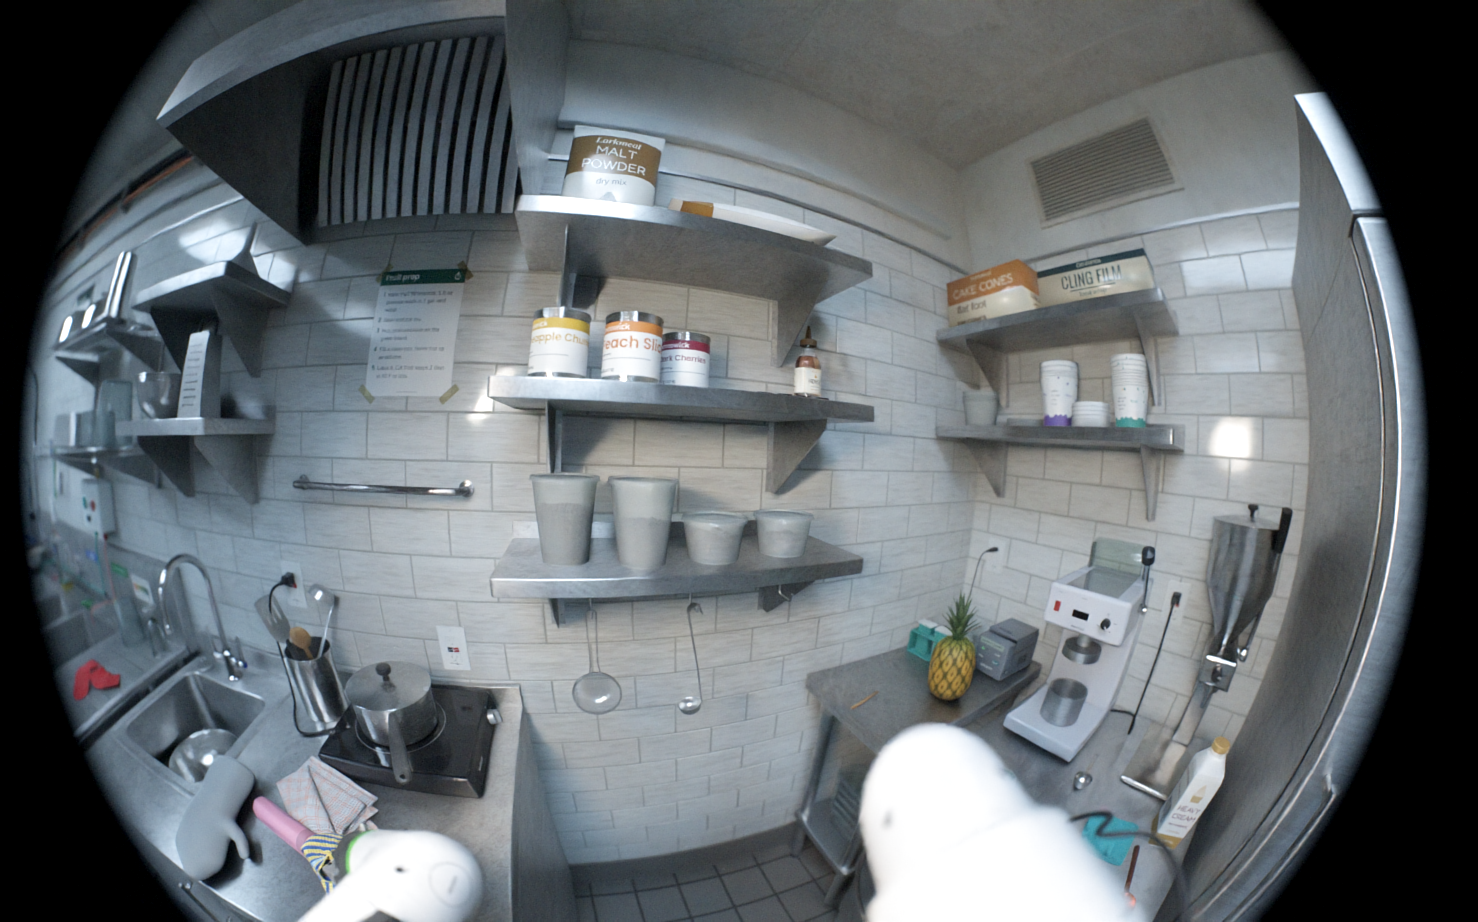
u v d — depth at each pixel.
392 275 0.626
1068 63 0.456
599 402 0.598
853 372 1.035
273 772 0.256
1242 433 0.389
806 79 0.879
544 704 0.803
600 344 0.810
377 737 0.434
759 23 0.661
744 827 1.036
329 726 0.459
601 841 0.862
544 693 0.803
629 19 0.634
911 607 1.182
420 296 0.659
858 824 0.763
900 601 1.159
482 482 0.742
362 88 0.359
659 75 0.786
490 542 0.753
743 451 0.938
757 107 0.892
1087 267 0.651
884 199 1.020
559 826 0.815
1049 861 0.074
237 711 0.348
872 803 0.182
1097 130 0.584
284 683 0.490
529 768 0.685
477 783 0.471
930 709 0.807
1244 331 0.350
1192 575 0.507
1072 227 0.804
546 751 0.805
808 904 0.799
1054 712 0.624
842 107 0.985
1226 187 0.265
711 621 0.938
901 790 0.171
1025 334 0.901
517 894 0.308
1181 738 0.364
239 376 0.473
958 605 0.885
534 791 0.672
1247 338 0.344
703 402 0.627
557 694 0.814
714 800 0.984
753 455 0.948
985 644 0.942
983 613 1.177
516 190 0.707
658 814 0.922
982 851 0.098
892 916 0.095
